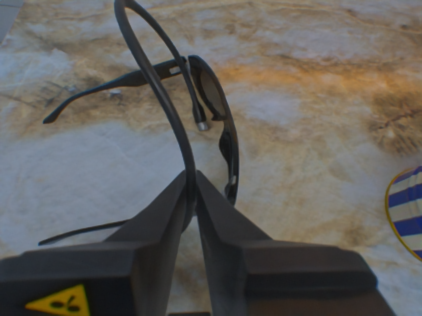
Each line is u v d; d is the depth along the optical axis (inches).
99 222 6.91
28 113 8.28
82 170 7.52
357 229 7.11
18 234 6.70
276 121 8.54
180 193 3.93
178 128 4.10
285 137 8.29
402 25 10.83
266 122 8.50
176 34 10.10
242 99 8.87
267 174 7.71
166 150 7.91
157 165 7.69
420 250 6.62
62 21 10.13
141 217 3.23
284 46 10.07
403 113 8.89
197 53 9.71
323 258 1.99
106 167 7.60
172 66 7.58
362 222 7.20
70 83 8.86
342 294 1.98
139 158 7.76
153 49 9.71
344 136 8.40
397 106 9.01
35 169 7.48
